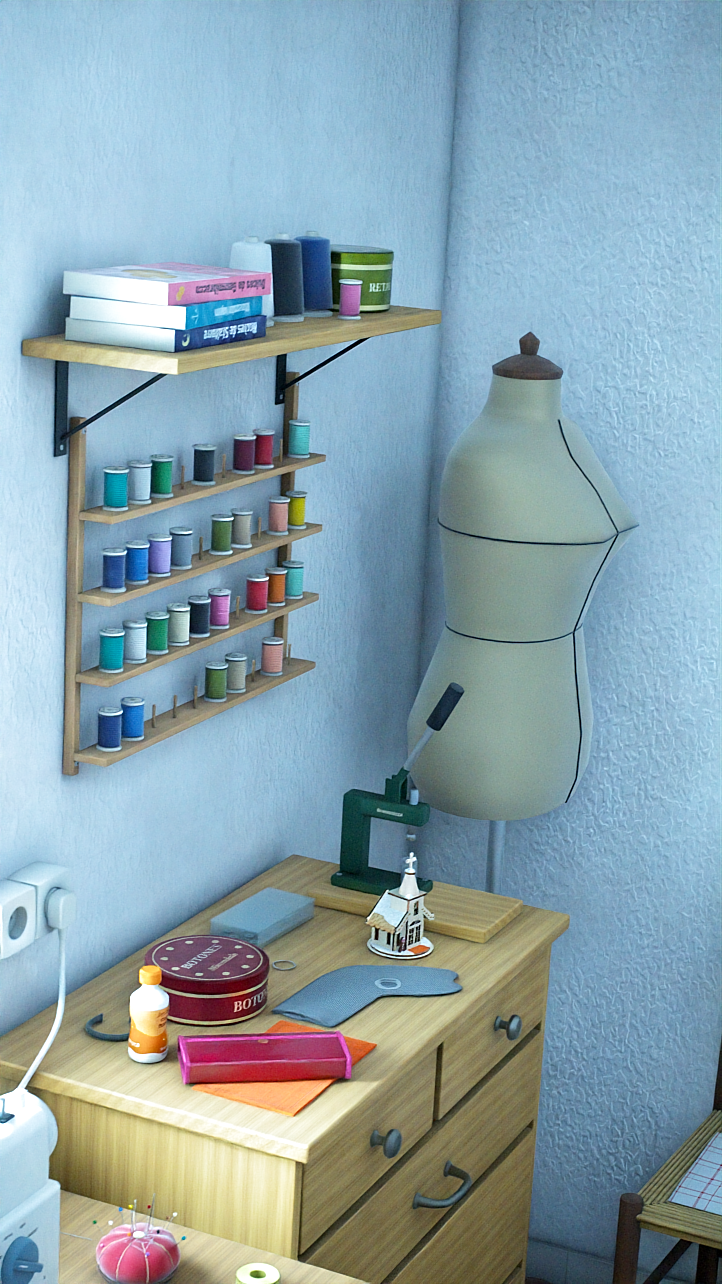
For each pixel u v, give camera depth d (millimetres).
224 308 2491
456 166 3420
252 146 2851
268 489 3040
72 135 2476
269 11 2836
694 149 3255
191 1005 2651
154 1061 2552
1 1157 1975
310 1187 2446
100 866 2785
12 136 2374
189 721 2807
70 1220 2418
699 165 3257
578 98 3315
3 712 2531
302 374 3000
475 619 3161
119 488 2587
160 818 2907
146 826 2877
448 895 3075
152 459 2675
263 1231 2442
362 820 3064
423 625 3606
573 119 3325
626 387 3374
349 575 3322
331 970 2844
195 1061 2495
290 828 3273
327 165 3049
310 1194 2449
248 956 2725
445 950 2929
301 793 3289
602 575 3454
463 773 3169
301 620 3197
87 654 2678
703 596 3389
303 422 2995
